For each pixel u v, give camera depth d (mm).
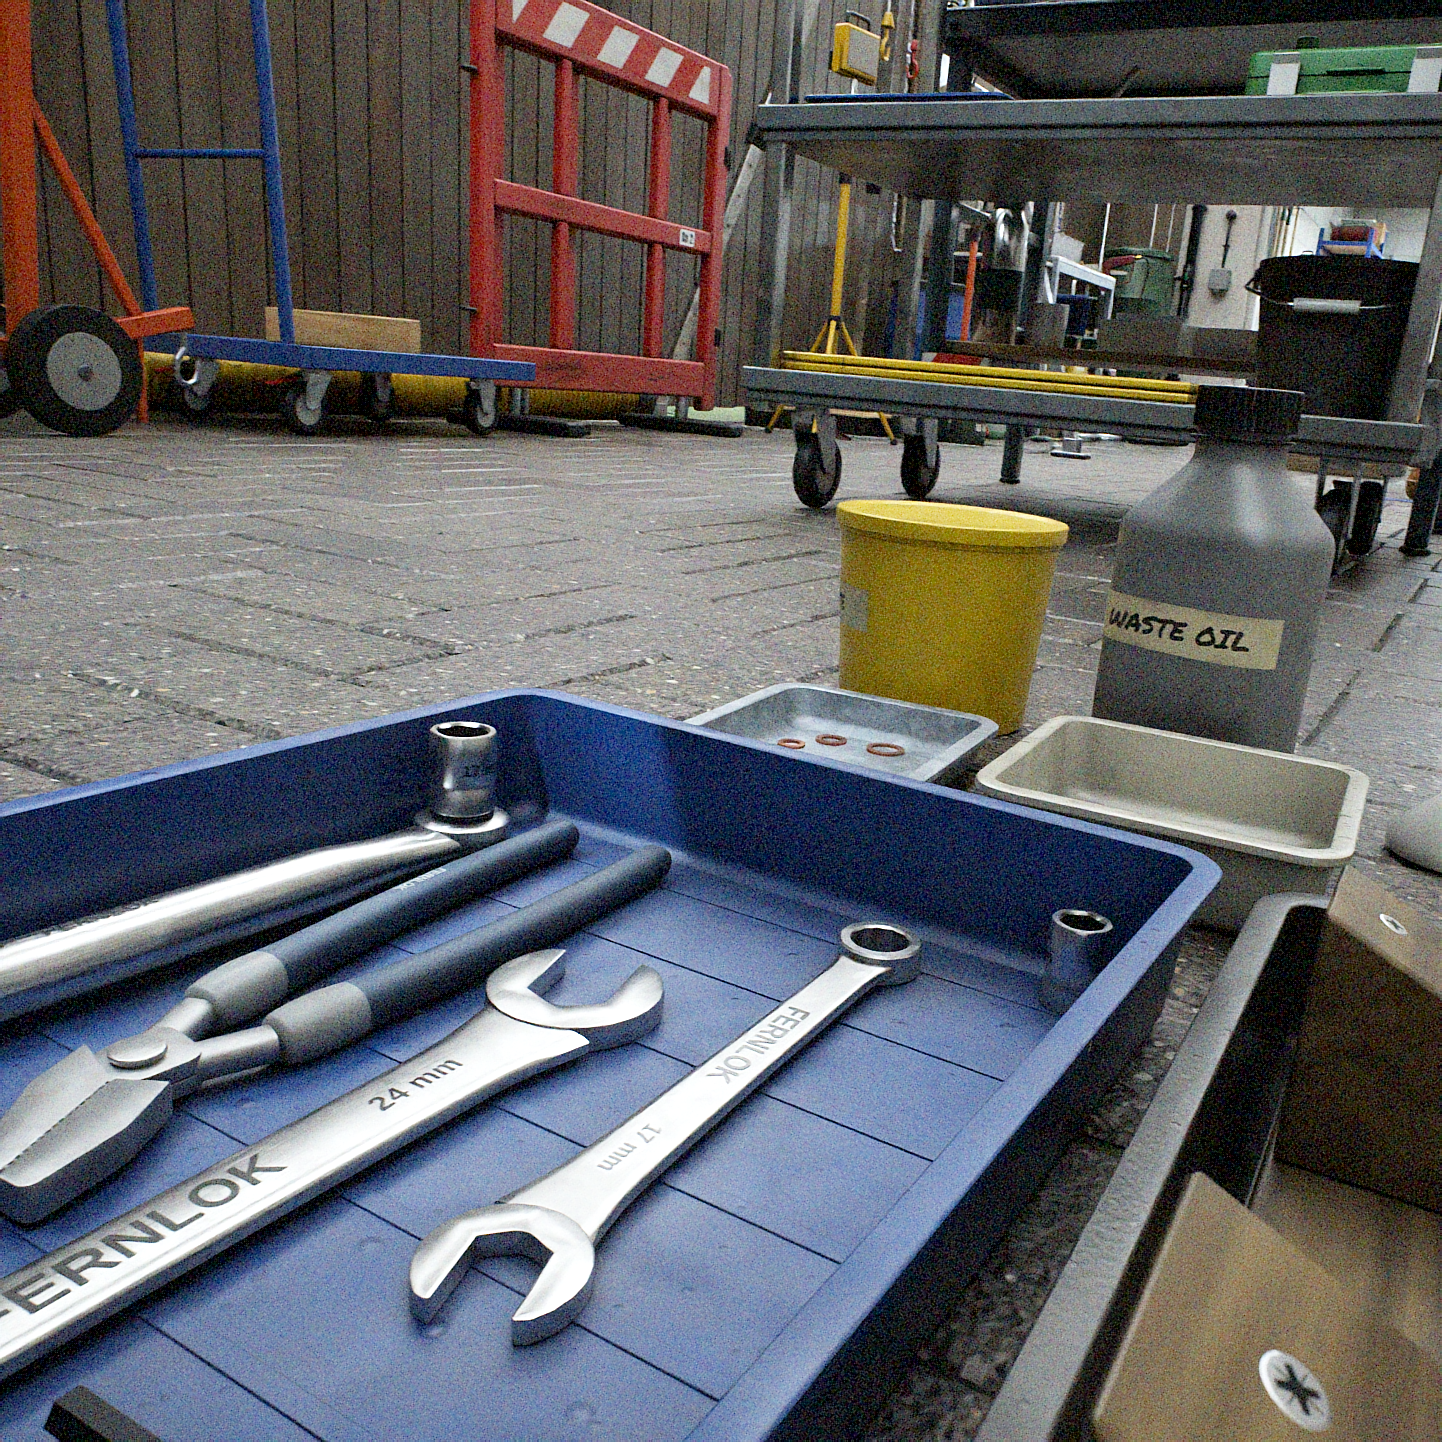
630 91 3329
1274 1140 308
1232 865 469
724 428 3652
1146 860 408
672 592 1109
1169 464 4445
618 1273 270
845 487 2335
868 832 457
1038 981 422
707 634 945
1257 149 1508
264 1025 333
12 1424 221
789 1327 188
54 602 866
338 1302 255
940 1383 255
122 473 1612
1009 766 530
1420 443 1437
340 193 3080
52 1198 269
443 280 3421
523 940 399
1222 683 613
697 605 1060
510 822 522
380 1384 236
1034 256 2686
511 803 529
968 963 430
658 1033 368
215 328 2868
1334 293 1629
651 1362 246
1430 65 1405
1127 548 638
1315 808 576
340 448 2234
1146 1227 227
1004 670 712
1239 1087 324
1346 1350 116
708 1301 264
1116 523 2110
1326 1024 286
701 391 3796
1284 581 596
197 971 380
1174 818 599
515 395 3118
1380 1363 117
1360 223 11137
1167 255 7584
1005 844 432
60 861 368
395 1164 299
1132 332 2217
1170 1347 106
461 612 945
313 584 1006
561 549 1303
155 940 364
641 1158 299
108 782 382
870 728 691
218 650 778
